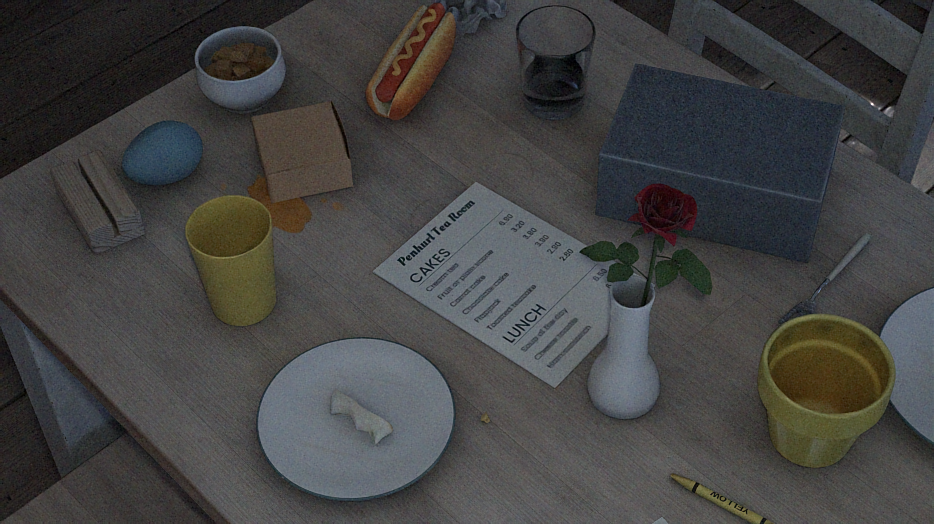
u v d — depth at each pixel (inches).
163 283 53.48
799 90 70.34
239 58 57.99
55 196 56.52
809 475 47.47
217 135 58.56
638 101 54.65
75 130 102.37
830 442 45.87
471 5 62.37
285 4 111.00
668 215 42.72
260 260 49.81
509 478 47.65
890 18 64.59
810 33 107.45
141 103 59.90
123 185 56.83
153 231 55.20
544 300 52.45
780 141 53.11
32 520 60.61
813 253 53.75
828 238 54.22
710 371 50.32
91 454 65.12
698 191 52.62
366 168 57.15
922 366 49.90
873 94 103.04
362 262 53.94
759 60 71.60
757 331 51.42
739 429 48.71
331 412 48.88
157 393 50.21
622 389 48.10
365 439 48.43
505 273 53.33
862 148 99.47
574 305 52.26
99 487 61.60
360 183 56.62
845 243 54.04
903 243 53.98
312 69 61.05
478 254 53.96
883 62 105.21
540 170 56.87
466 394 49.90
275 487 47.62
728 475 47.54
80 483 61.75
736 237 53.66
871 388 46.68
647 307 45.62
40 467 83.94
